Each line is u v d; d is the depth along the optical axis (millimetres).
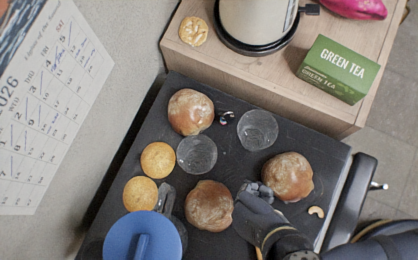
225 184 729
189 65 777
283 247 411
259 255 664
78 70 500
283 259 395
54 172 557
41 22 384
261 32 656
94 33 499
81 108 555
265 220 477
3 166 425
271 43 701
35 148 478
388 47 727
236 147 746
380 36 731
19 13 347
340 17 742
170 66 840
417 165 1560
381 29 734
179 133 740
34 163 490
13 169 448
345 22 740
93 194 779
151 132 758
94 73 548
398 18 741
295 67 720
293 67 720
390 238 383
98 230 715
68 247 766
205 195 669
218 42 736
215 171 736
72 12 431
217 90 776
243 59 726
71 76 489
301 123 814
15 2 335
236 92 807
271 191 578
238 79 728
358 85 634
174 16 752
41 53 407
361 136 1595
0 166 419
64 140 545
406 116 1611
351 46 727
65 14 419
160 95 776
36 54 399
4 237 498
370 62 644
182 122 708
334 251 382
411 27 1712
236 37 695
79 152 624
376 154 1576
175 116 713
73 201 689
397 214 1515
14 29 349
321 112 702
